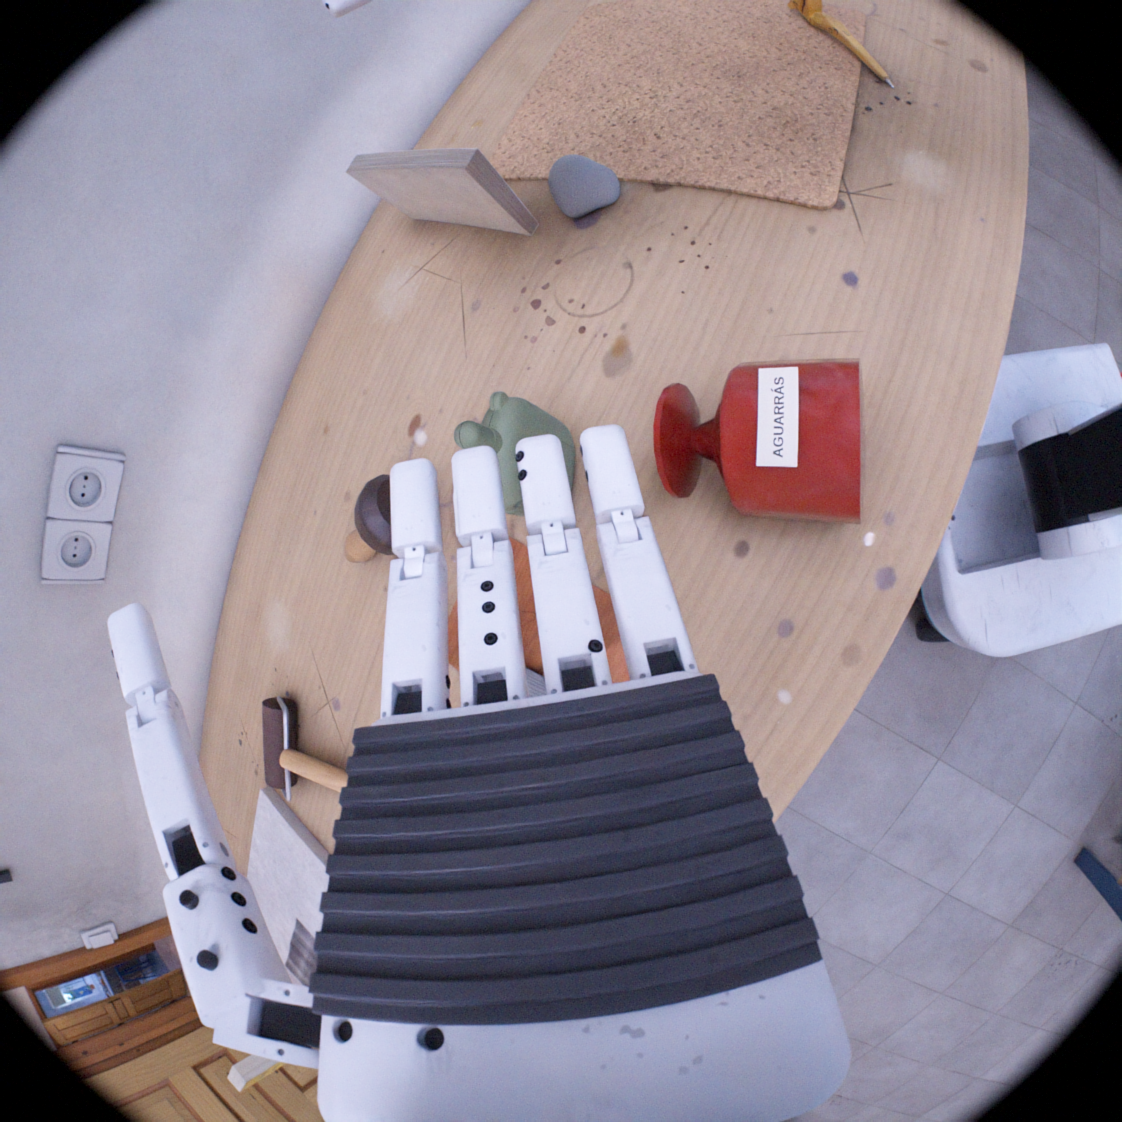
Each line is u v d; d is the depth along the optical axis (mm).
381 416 452
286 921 518
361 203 466
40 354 262
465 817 73
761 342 304
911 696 957
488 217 372
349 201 453
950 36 182
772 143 284
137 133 219
